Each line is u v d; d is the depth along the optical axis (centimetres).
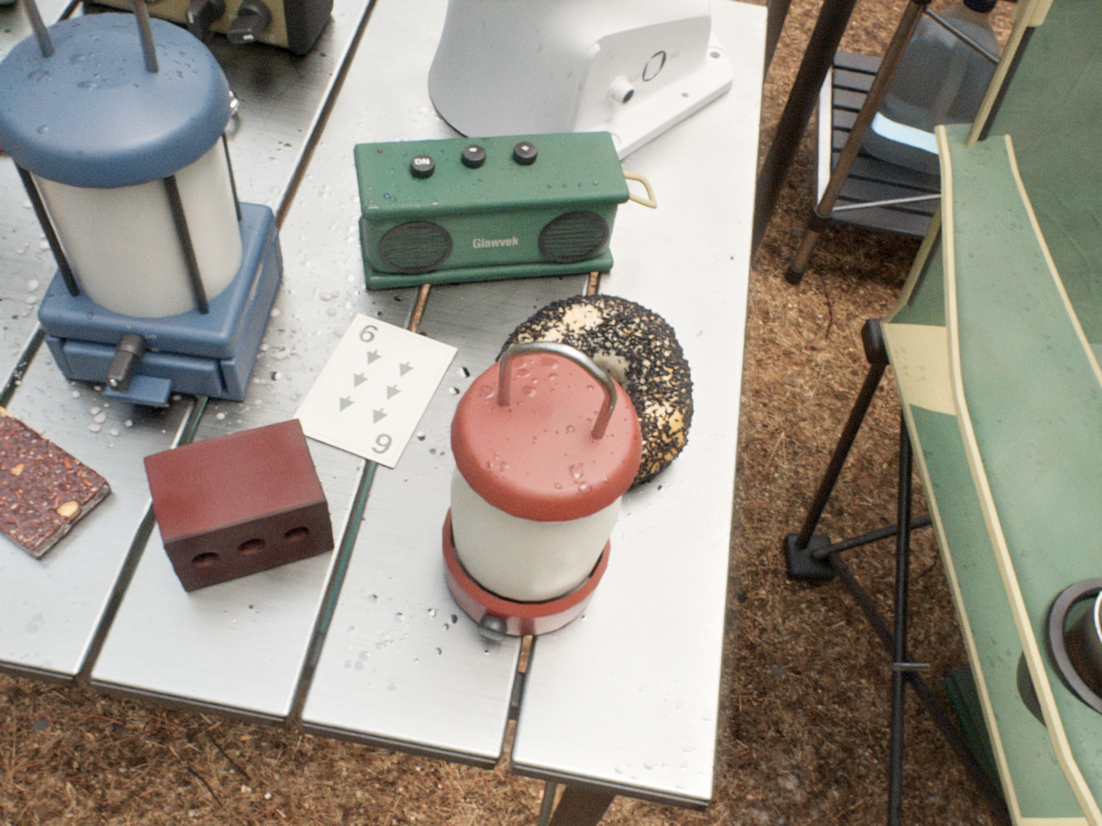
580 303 59.0
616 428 42.3
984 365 78.2
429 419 57.9
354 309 61.7
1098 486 73.0
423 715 48.8
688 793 48.0
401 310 62.0
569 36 63.7
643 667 51.2
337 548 53.2
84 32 45.9
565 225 61.0
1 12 73.2
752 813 117.5
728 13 81.3
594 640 51.7
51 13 73.7
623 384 58.3
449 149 60.2
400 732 48.3
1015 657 88.2
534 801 116.0
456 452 42.1
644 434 54.5
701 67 75.5
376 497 54.9
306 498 48.7
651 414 55.3
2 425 54.0
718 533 55.7
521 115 68.2
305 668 49.9
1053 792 82.1
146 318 53.0
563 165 60.3
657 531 55.4
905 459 105.6
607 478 41.1
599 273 65.2
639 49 68.1
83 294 53.5
